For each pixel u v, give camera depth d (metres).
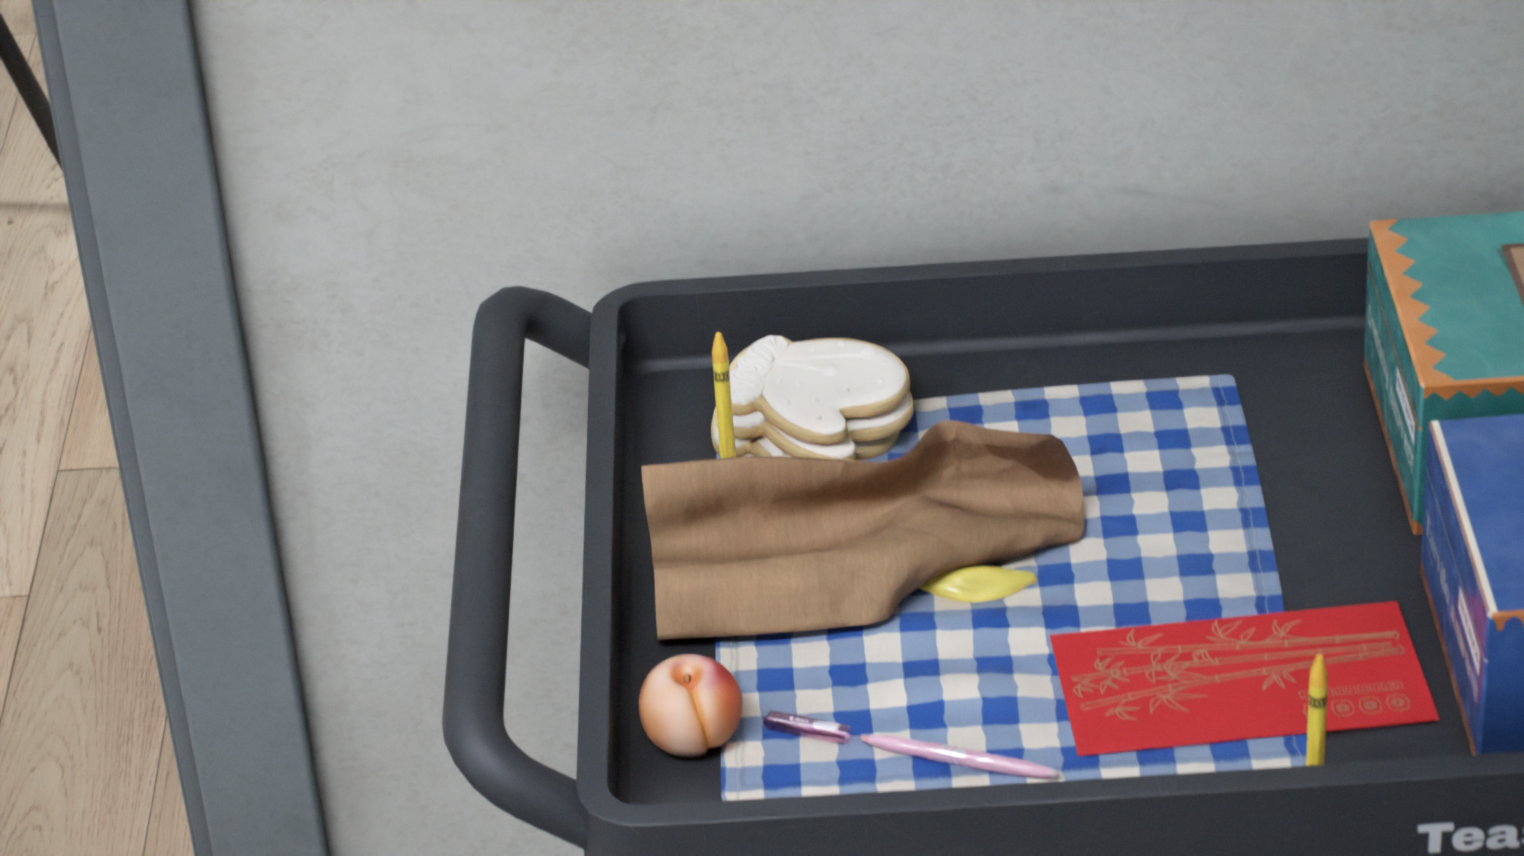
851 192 1.988
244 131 1.963
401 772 2.218
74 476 3.310
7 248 3.640
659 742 1.704
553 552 2.124
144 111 1.938
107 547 3.217
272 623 2.133
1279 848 1.623
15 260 3.620
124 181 1.962
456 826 2.242
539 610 2.148
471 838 2.248
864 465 1.812
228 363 2.029
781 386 1.902
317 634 2.157
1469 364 1.775
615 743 1.713
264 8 1.920
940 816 1.610
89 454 3.336
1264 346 1.961
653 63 1.941
